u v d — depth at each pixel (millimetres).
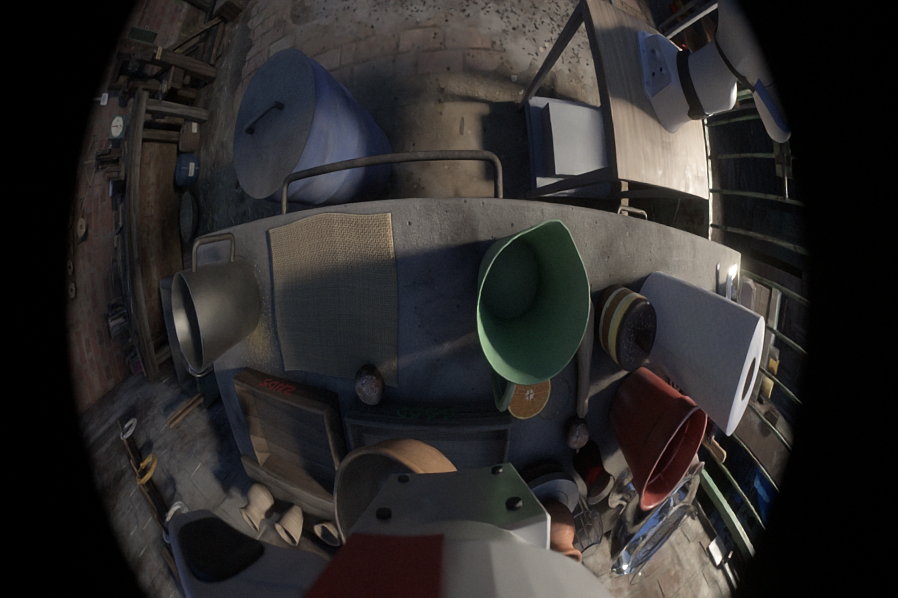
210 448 608
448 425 312
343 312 342
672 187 345
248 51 979
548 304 274
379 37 968
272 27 949
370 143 778
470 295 324
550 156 840
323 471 411
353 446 334
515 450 368
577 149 785
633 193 703
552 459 365
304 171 376
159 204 985
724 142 715
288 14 926
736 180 740
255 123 429
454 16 918
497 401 241
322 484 401
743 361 78
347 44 987
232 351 392
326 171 375
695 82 167
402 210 310
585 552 277
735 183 751
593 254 297
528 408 315
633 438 251
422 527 55
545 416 351
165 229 1103
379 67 1008
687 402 185
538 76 676
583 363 304
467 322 331
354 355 354
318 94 441
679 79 207
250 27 934
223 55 972
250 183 464
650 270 289
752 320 75
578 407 327
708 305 152
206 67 867
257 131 433
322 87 448
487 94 997
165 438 486
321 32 964
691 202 509
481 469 108
